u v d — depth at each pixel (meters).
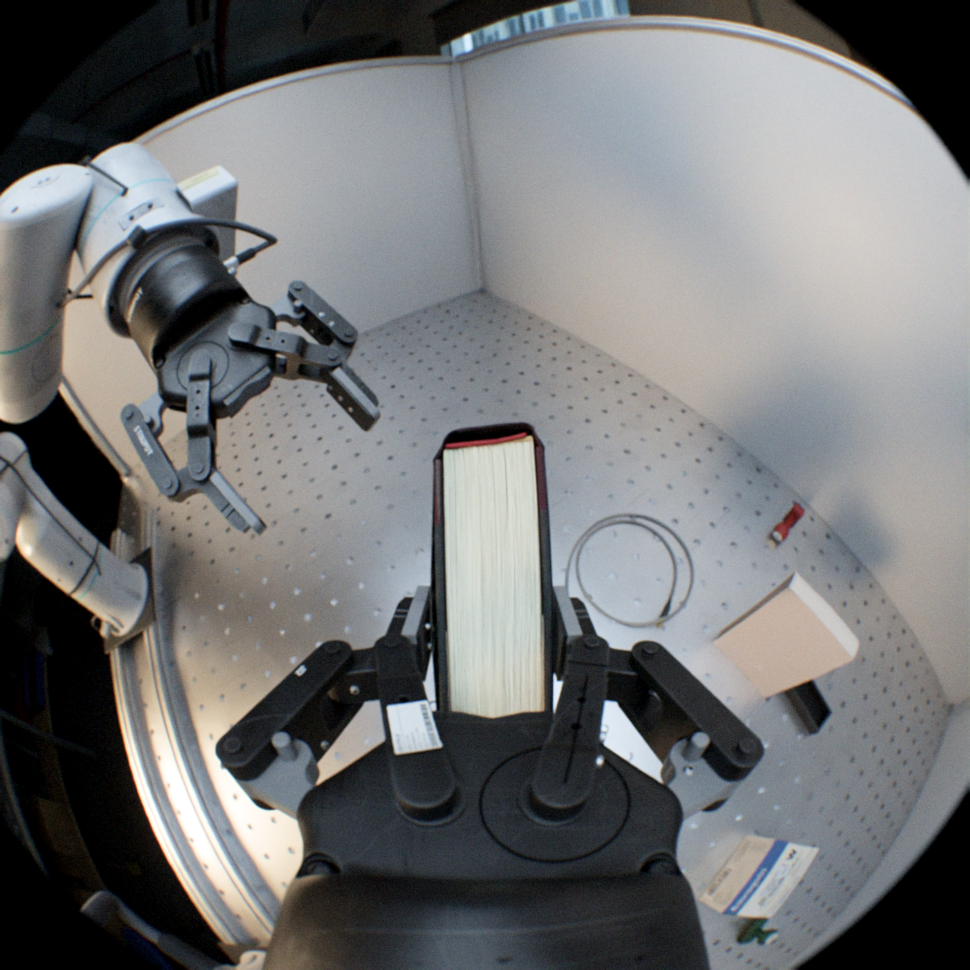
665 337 0.676
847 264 0.259
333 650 0.103
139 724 0.358
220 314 0.165
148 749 0.333
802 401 0.461
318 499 0.653
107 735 0.871
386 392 0.822
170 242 0.133
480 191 0.857
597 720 0.072
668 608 0.455
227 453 0.758
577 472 0.630
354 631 0.487
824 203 0.230
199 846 0.238
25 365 0.108
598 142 0.489
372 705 0.419
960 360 0.123
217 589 0.537
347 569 0.551
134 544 0.611
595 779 0.061
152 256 0.128
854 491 0.414
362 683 0.104
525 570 0.139
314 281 0.843
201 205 0.136
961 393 0.140
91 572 0.371
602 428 0.692
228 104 0.355
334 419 0.782
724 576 0.477
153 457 0.139
